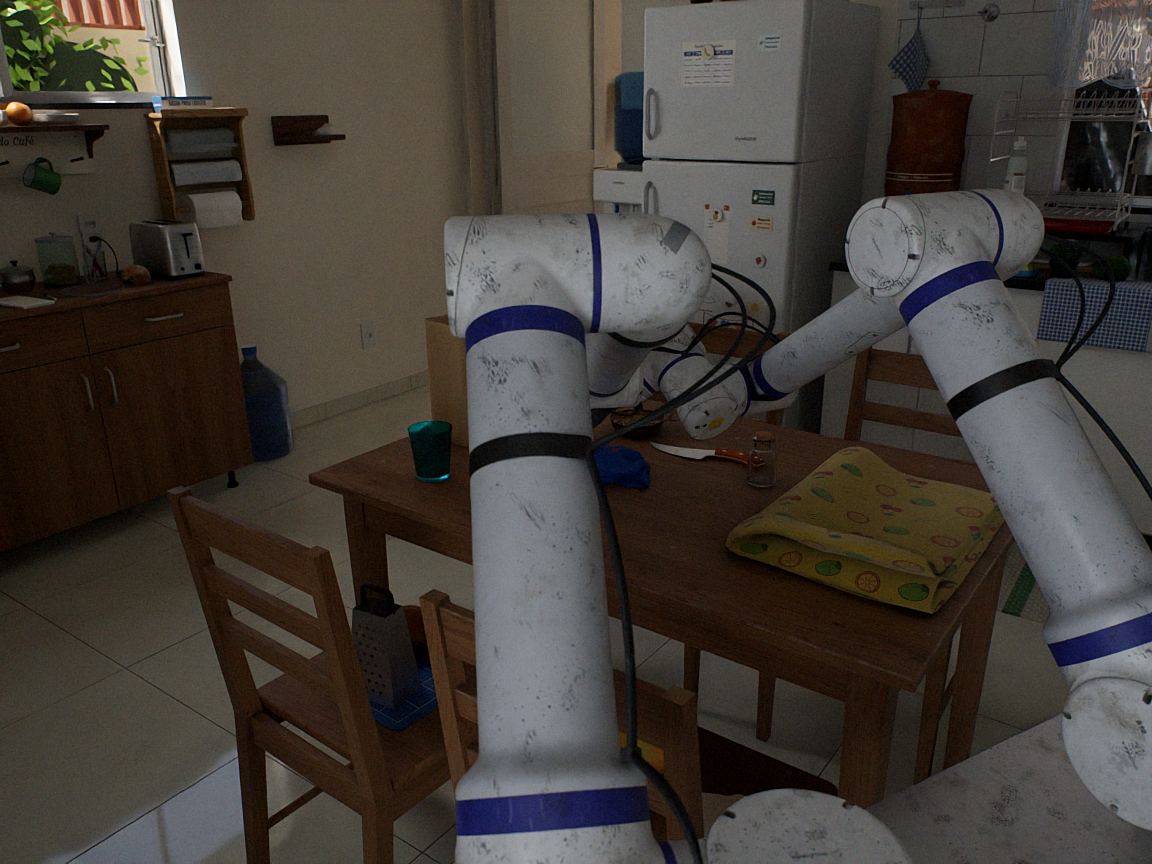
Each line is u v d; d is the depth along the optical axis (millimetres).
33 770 2176
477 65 4853
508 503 800
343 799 1531
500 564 786
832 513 1594
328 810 2041
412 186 4709
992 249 1141
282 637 2698
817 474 1709
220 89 3780
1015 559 3098
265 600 1423
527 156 5202
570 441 826
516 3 4915
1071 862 1073
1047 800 1166
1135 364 2879
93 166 3424
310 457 4050
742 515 1653
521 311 862
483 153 5017
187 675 2525
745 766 1495
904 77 3539
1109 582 976
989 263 1105
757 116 3210
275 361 4251
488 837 699
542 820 688
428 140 4735
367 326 4639
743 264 3399
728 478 1813
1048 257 3187
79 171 3388
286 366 4305
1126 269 2866
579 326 895
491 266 880
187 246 3365
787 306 3367
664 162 3475
